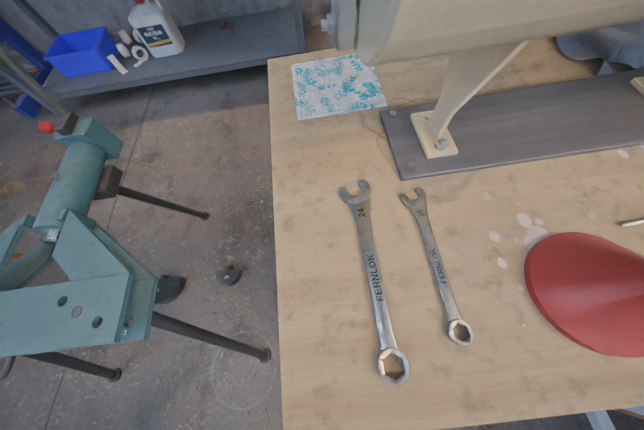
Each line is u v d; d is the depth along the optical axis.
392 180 0.381
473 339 0.279
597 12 0.168
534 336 0.275
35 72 1.874
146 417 0.925
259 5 1.825
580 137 0.371
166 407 0.933
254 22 1.759
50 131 0.638
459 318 0.283
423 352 0.278
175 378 0.973
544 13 0.160
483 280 0.305
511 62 0.472
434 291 0.305
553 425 0.808
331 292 0.316
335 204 0.372
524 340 0.274
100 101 1.816
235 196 1.328
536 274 0.290
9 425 0.957
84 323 0.438
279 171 0.410
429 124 0.396
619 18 0.182
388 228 0.347
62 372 1.023
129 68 1.652
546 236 0.322
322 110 0.462
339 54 0.534
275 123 0.460
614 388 0.249
